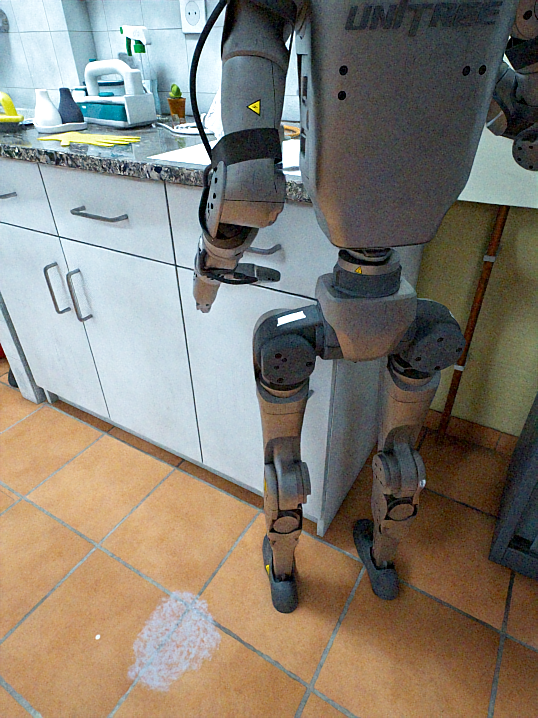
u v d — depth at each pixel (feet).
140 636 3.272
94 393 4.627
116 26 4.569
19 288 4.366
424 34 1.448
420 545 3.814
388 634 3.249
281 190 1.549
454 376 4.281
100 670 3.105
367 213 1.775
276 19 1.428
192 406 3.834
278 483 2.754
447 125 1.616
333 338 2.134
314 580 3.580
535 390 4.186
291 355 2.192
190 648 3.199
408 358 2.372
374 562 3.534
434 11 1.415
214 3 3.967
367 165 1.664
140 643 3.234
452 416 4.757
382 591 3.417
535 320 3.889
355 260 2.032
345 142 1.612
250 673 3.066
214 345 3.305
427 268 4.146
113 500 4.257
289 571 3.382
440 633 3.251
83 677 3.075
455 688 2.982
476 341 4.244
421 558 3.718
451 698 2.938
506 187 3.123
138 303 3.528
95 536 3.947
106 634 3.290
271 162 1.498
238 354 3.218
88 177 3.131
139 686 3.022
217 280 2.088
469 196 3.264
